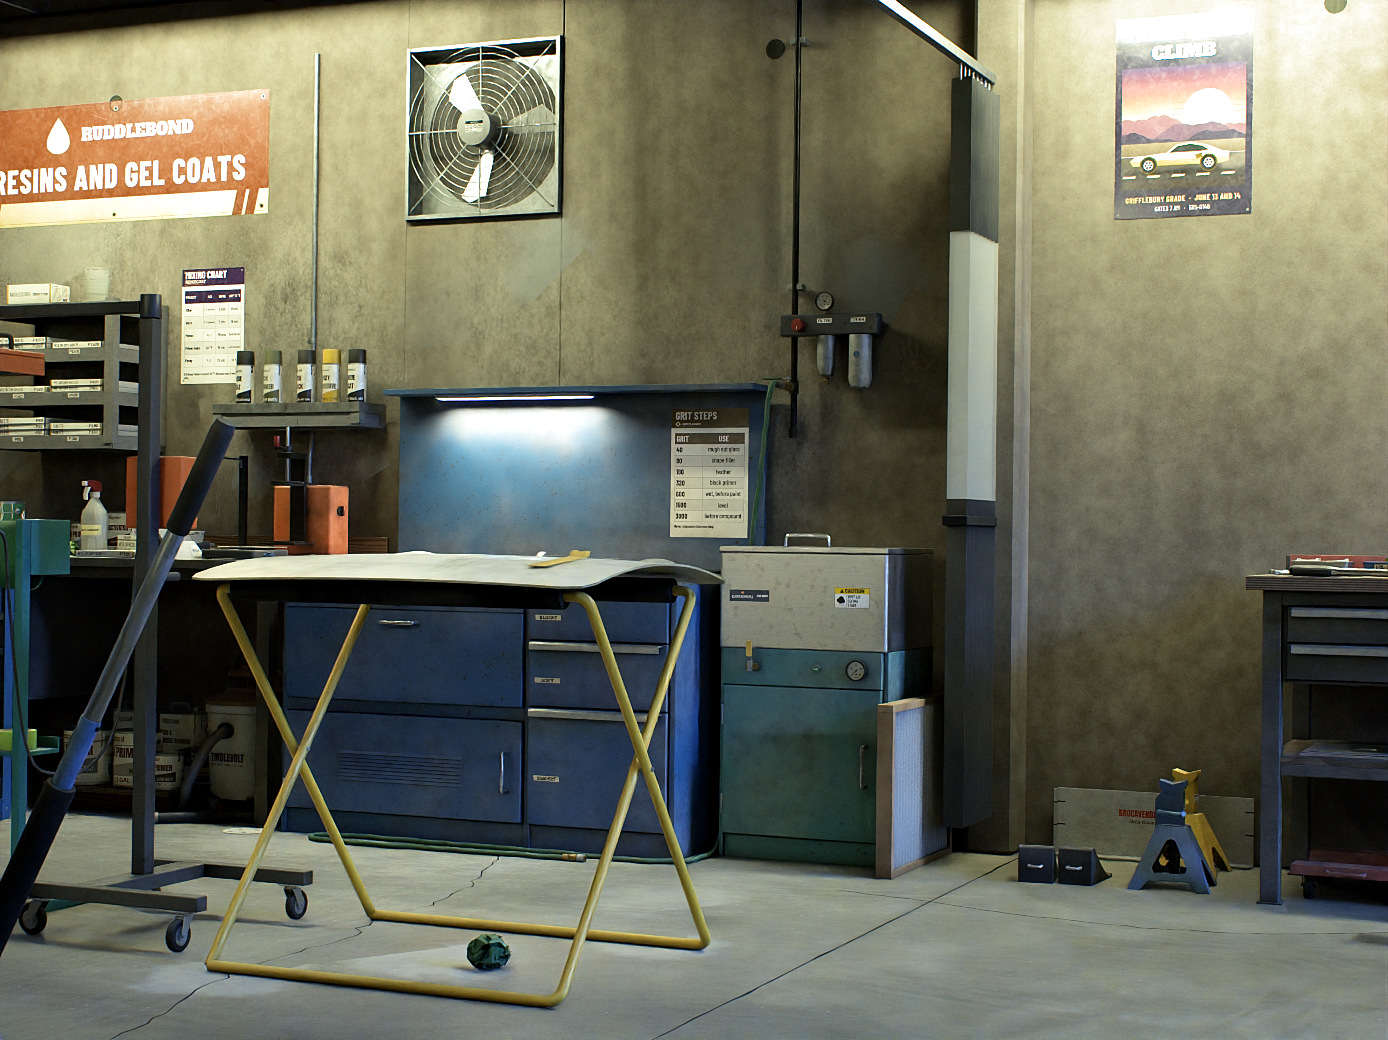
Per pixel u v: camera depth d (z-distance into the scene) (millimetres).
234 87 8103
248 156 8073
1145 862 6146
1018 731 6785
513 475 7565
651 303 7412
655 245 7409
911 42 7054
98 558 7411
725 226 7306
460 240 7712
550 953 5088
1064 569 6832
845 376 7130
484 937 4894
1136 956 5142
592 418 7445
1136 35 6761
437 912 5618
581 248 7519
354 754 6963
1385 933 5488
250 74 8076
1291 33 6575
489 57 7765
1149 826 6684
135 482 5438
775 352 7229
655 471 7349
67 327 8385
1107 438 6783
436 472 7687
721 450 7253
